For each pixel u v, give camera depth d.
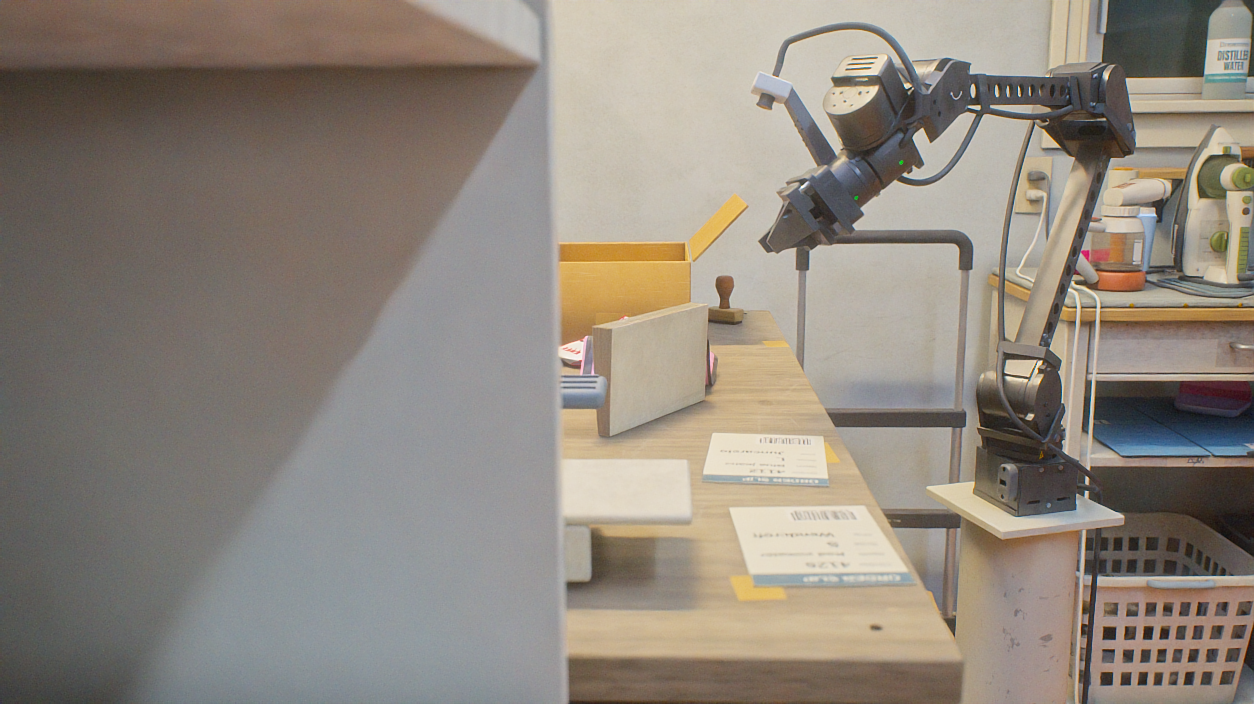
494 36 0.372
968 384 2.382
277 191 0.526
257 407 0.547
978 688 1.428
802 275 2.160
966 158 2.288
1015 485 1.357
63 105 0.521
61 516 0.563
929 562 2.466
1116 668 2.052
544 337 0.535
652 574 0.723
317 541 0.560
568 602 0.681
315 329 0.538
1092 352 1.888
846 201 1.049
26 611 0.574
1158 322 1.874
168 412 0.550
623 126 2.300
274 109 0.518
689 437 1.045
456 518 0.555
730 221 1.457
